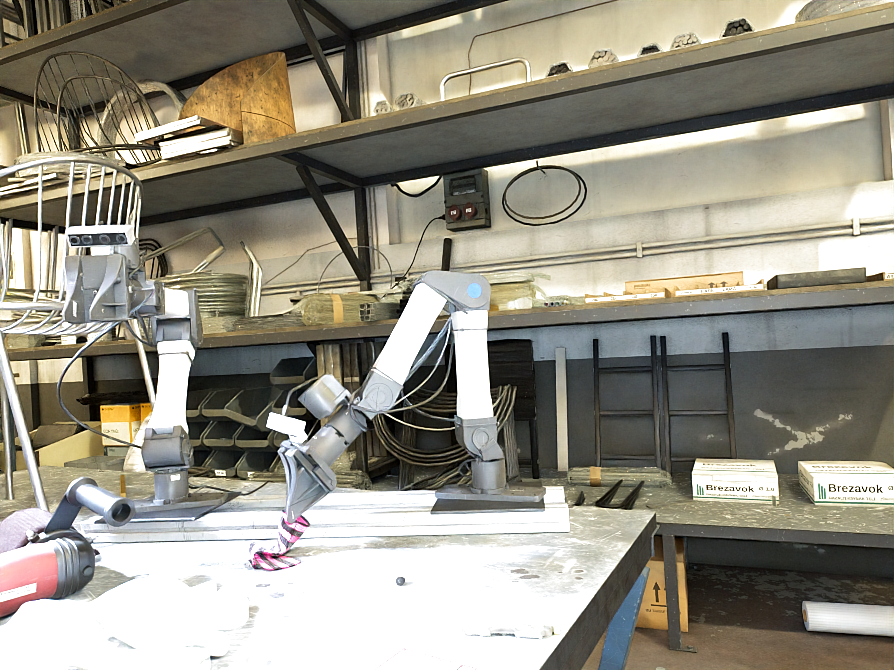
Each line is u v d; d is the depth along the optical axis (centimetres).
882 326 272.7
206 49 376.1
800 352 284.9
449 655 68.7
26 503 157.3
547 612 77.8
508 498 113.0
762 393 291.1
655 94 261.0
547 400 329.9
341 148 306.7
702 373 300.8
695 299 222.6
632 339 312.8
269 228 395.9
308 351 386.4
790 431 287.0
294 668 68.0
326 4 334.8
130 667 66.1
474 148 320.1
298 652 71.5
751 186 304.5
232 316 337.8
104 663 66.8
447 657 68.3
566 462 314.7
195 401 366.1
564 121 287.5
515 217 349.9
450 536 110.1
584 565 92.6
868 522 210.1
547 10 340.9
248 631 77.5
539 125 290.8
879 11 199.9
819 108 276.0
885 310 272.2
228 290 337.1
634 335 312.4
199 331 137.5
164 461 121.5
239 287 367.7
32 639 68.1
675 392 305.6
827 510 225.8
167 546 114.5
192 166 309.1
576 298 302.2
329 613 81.5
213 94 362.8
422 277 113.0
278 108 317.1
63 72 394.5
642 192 323.8
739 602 258.1
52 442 394.6
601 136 310.9
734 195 307.4
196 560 105.7
